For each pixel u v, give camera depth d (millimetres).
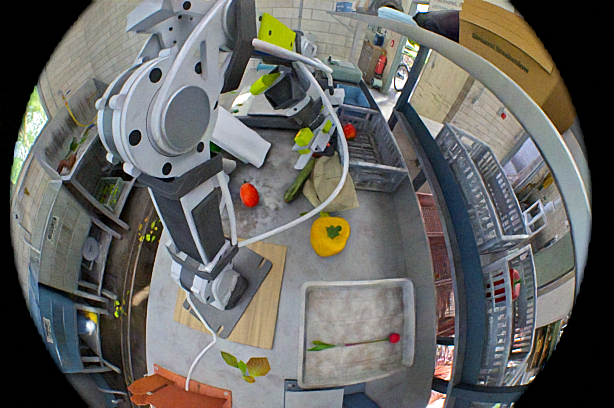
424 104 1726
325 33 824
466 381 138
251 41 90
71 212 526
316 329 344
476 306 230
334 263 426
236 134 487
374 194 538
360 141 637
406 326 343
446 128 423
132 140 63
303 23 767
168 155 94
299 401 212
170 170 101
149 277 1063
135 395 94
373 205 518
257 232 448
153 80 58
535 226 1685
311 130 345
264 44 98
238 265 382
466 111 1090
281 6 650
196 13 51
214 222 175
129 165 74
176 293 345
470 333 213
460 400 108
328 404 209
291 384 265
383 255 444
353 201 483
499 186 389
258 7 645
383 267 427
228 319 320
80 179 843
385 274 418
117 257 1067
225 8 59
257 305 352
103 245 933
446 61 1118
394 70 2397
